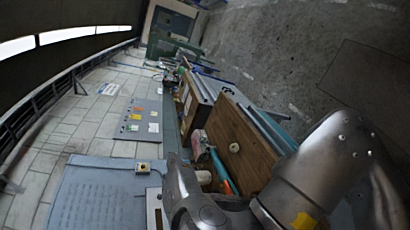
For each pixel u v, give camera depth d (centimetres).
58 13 86.2
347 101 73.9
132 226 56.0
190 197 12.2
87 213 49.0
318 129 9.6
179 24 548.4
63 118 87.4
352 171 6.8
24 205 29.4
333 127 8.8
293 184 8.3
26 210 28.6
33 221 28.0
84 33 144.9
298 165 8.9
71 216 42.8
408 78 34.1
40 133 64.8
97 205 55.4
